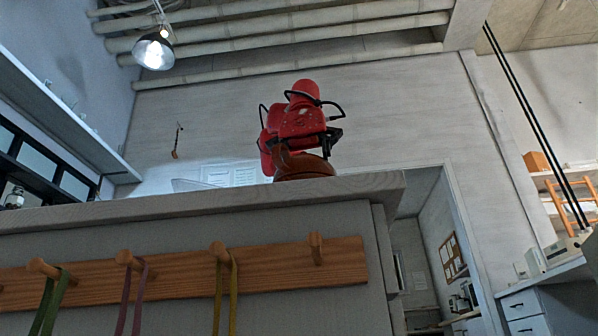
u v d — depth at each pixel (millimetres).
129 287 412
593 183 3265
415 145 3151
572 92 3912
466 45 3590
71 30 2870
